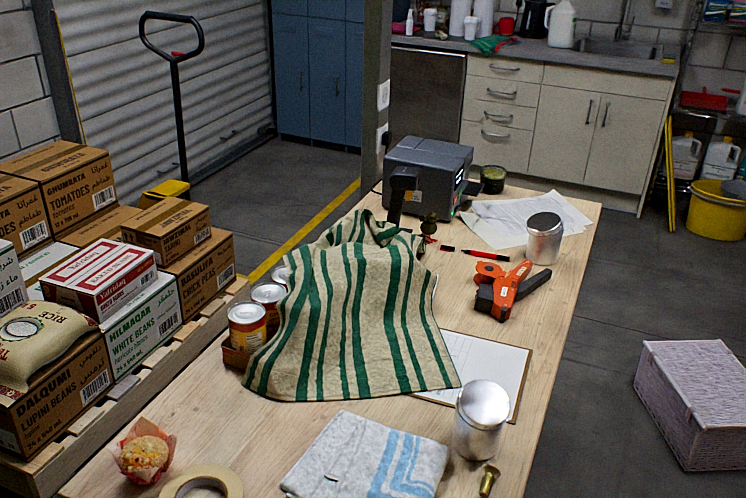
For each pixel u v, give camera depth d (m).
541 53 3.660
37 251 2.647
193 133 4.065
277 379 1.215
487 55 3.752
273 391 1.212
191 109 4.010
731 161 3.940
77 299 2.208
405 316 1.425
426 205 1.846
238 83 4.403
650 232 3.756
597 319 2.997
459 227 1.835
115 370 2.306
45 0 2.856
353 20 4.196
